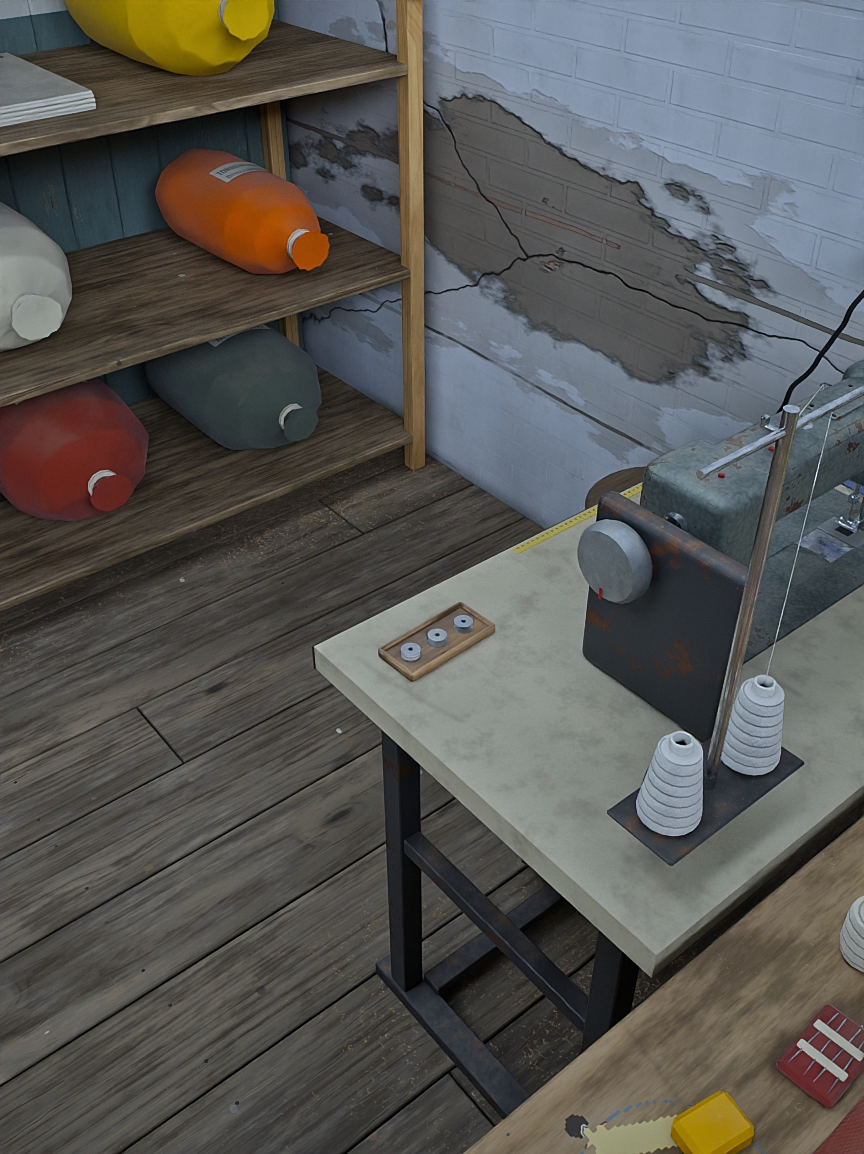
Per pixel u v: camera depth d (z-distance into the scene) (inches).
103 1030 73.64
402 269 114.36
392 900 69.53
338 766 92.39
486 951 76.00
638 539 48.73
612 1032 40.50
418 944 72.29
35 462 104.13
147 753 93.60
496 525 120.21
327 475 120.84
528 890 82.38
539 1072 71.21
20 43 106.24
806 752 51.54
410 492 125.53
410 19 100.17
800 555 63.91
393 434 126.51
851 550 64.17
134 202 121.14
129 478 109.48
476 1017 74.27
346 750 93.78
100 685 100.30
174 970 77.17
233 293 109.67
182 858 85.14
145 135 118.34
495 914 60.77
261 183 108.55
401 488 126.20
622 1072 39.30
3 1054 72.32
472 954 75.82
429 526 120.12
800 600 60.51
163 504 115.25
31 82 92.15
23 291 93.00
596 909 45.31
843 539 65.00
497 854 85.03
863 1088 38.79
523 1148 37.20
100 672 101.69
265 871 83.84
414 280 115.27
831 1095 38.12
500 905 81.34
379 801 89.27
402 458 131.38
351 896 82.02
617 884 45.70
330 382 136.69
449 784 51.48
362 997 75.48
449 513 122.10
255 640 105.17
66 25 108.09
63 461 104.40
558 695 54.67
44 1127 68.53
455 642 57.58
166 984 76.33
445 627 58.55
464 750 51.75
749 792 46.22
